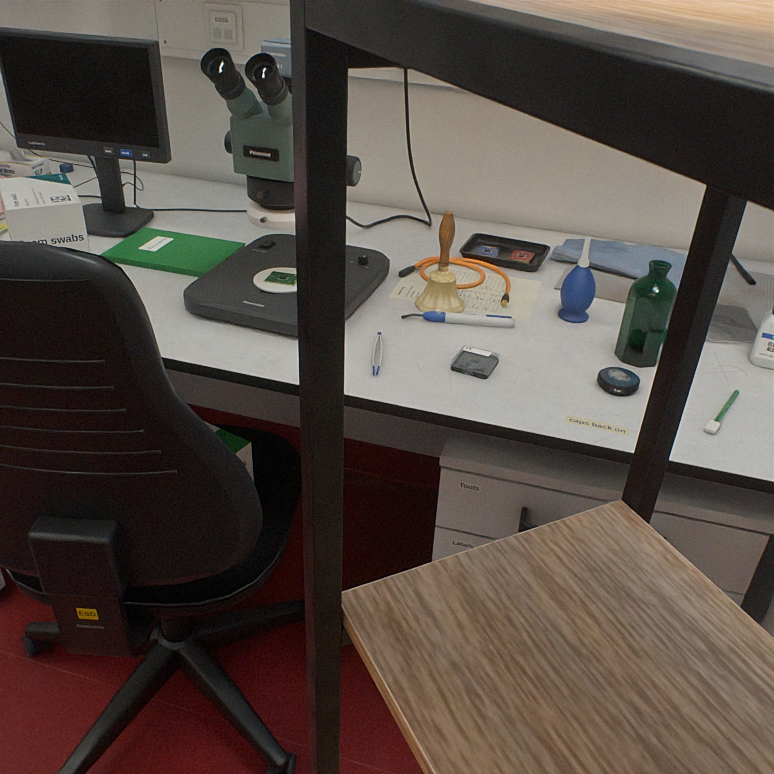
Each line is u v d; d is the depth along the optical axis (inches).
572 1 10.41
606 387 40.88
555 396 40.52
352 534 73.37
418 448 77.79
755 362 44.35
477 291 51.35
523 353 44.36
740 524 39.29
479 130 59.94
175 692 57.75
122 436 33.73
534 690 18.40
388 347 44.15
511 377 41.97
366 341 44.63
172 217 60.35
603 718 17.85
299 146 13.56
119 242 55.45
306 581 19.67
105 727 50.35
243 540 39.52
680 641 19.89
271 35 57.85
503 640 19.63
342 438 17.01
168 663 54.19
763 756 17.23
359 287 47.96
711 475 35.97
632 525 23.65
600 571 21.90
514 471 41.39
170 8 58.99
